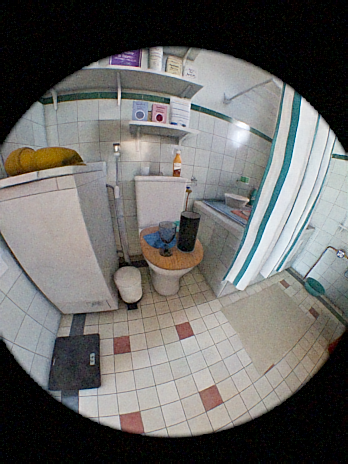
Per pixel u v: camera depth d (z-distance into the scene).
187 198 1.082
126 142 0.729
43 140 0.499
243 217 0.810
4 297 0.279
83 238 0.429
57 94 0.397
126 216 1.040
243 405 0.326
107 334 0.619
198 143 0.862
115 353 0.536
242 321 0.736
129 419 0.282
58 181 0.299
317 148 0.306
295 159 0.287
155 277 0.879
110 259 0.787
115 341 0.593
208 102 0.686
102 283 0.582
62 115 0.485
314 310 0.732
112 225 0.982
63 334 0.550
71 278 0.507
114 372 0.452
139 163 0.839
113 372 0.451
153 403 0.355
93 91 0.470
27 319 0.365
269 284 1.031
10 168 0.236
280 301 0.854
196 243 0.746
